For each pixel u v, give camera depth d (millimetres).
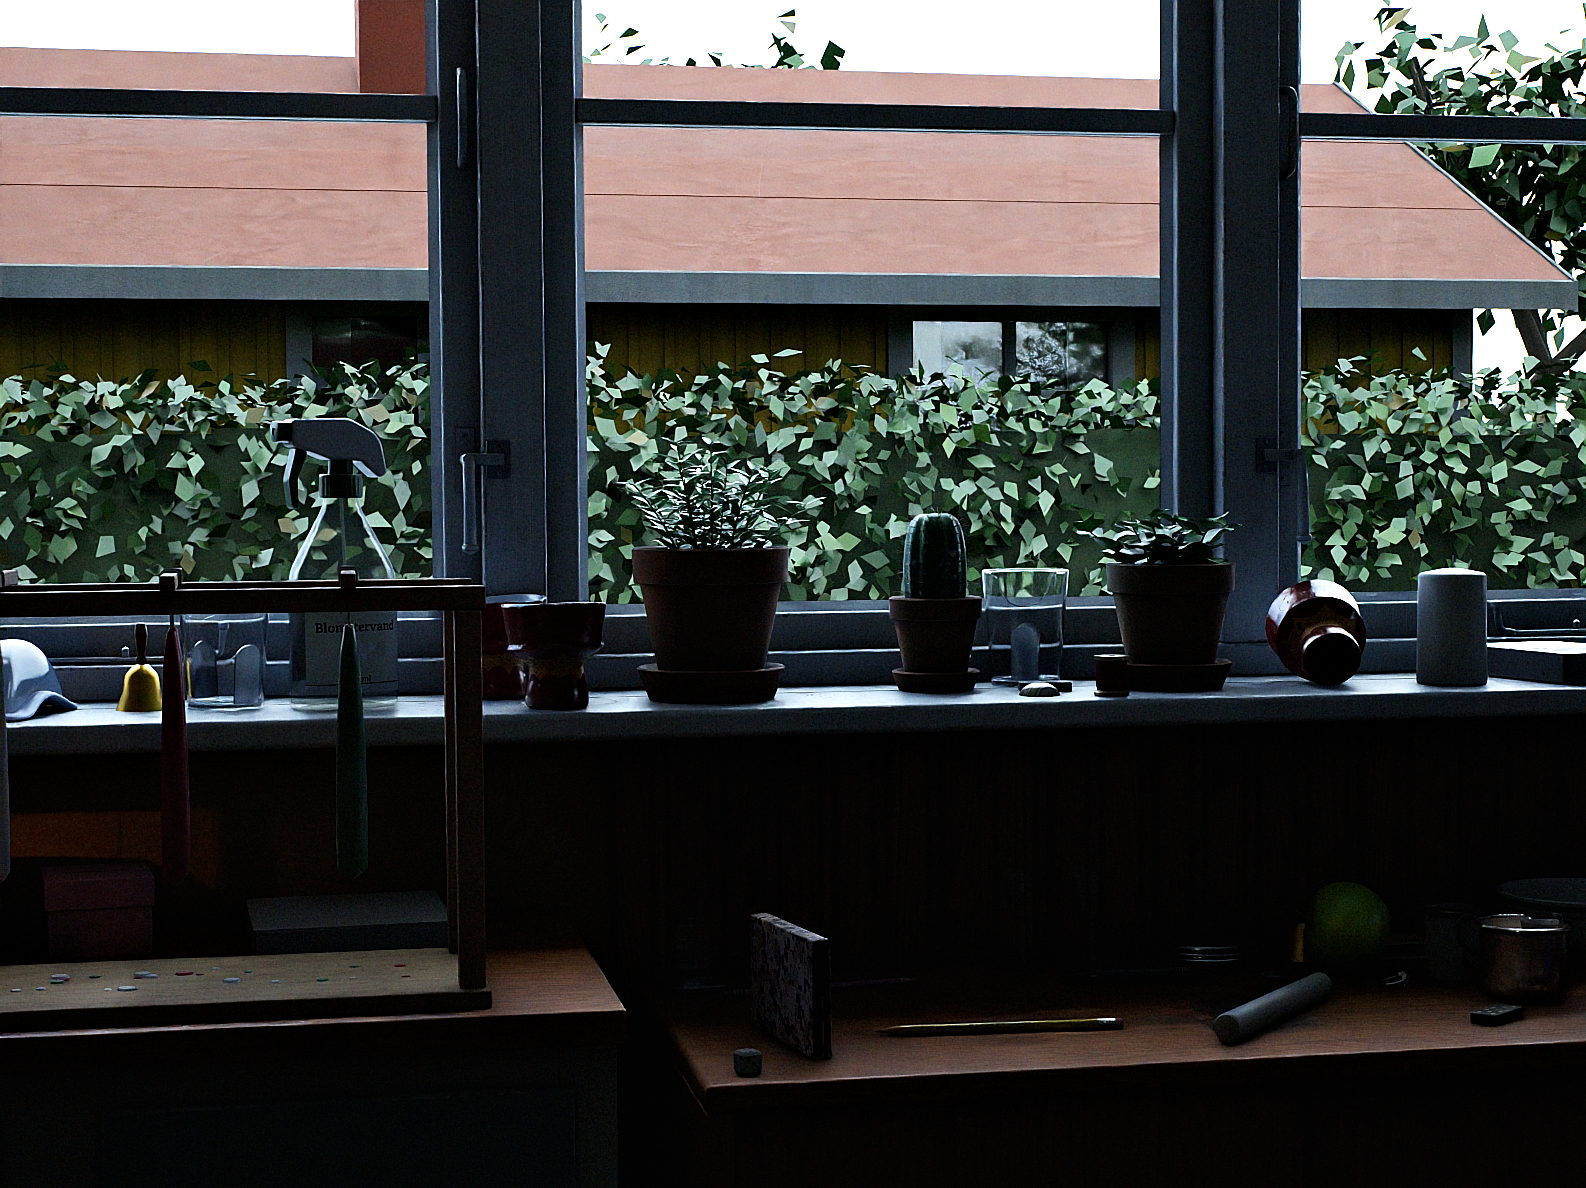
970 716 2072
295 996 1720
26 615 1679
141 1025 1688
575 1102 1753
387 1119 1721
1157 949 2179
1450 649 2198
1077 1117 1825
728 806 2168
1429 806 2285
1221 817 2249
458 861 1737
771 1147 1785
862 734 2187
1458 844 2298
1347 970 2128
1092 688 2204
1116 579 2181
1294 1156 1857
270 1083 1715
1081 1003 2029
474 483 2169
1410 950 2206
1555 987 2011
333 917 1961
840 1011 2005
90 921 1929
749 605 2081
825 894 2187
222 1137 1701
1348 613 2220
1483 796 2294
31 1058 1656
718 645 2079
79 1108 1692
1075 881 2227
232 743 1966
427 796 2134
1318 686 2207
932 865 2204
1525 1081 1910
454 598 1729
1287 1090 1854
